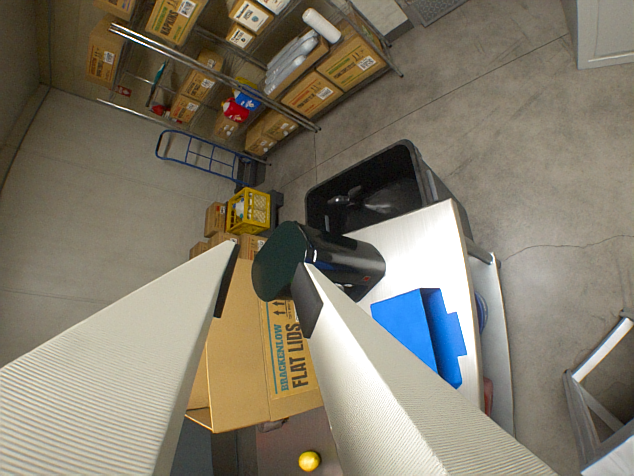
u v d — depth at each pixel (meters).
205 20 1.622
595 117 0.822
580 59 0.817
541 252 0.957
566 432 0.683
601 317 0.715
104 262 1.960
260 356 0.506
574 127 0.896
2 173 1.445
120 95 2.163
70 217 1.824
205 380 0.621
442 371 0.426
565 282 0.854
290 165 2.584
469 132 1.320
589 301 0.764
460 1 1.399
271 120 2.336
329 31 1.441
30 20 1.172
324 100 2.026
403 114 1.693
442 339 0.443
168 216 2.516
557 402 0.749
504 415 0.729
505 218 1.112
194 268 0.051
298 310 0.075
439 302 0.466
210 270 0.054
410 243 0.543
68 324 1.608
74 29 1.406
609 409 0.598
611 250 0.732
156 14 1.191
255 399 0.454
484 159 1.236
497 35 1.225
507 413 0.724
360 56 1.613
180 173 2.727
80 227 1.872
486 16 1.285
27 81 1.505
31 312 1.426
